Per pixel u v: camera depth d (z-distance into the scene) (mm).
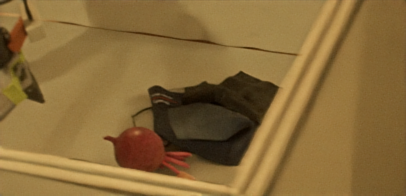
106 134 2139
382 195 1227
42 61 2379
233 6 2381
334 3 935
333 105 877
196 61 2372
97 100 2243
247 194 721
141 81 2304
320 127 836
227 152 2069
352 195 1031
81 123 2172
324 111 843
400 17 1181
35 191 734
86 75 2327
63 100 2245
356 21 915
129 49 2419
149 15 2459
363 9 937
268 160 743
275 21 2372
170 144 2107
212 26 2425
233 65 2356
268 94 2246
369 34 1010
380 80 1099
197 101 2180
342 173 965
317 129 825
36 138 2130
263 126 778
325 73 866
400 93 1278
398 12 1154
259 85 2270
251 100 2228
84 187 729
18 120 2184
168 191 715
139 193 718
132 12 2465
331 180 919
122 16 2473
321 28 898
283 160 766
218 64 2360
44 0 2516
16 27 1846
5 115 2200
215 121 2097
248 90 2253
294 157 753
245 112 2137
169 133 2072
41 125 2168
